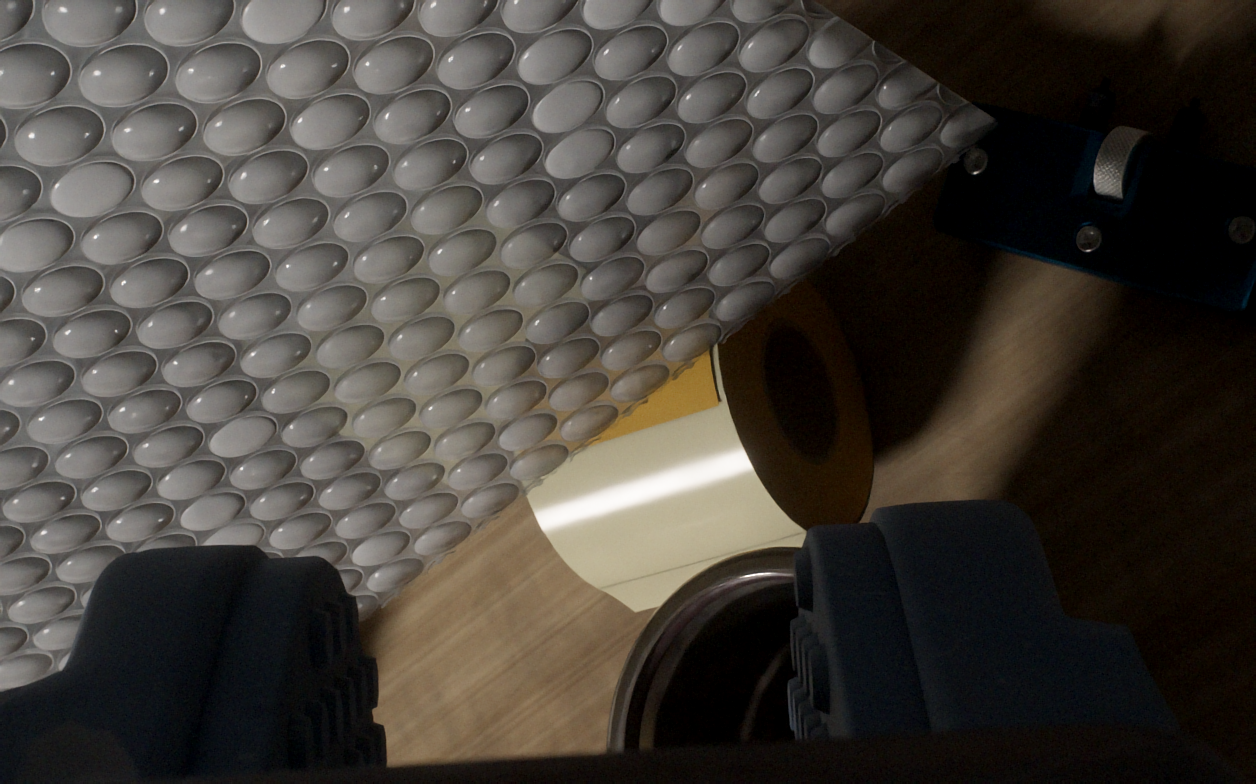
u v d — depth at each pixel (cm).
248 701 9.9
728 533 46.0
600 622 52.3
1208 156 46.6
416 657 55.0
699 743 42.8
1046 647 9.9
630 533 46.5
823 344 48.5
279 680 10.0
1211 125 46.7
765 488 44.9
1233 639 44.3
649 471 45.6
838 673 9.9
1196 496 45.3
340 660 11.6
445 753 54.0
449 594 54.8
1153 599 45.3
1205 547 45.0
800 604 11.2
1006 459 47.6
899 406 49.2
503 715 53.3
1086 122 47.0
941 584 10.3
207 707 9.9
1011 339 48.1
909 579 10.4
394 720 55.0
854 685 9.8
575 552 47.2
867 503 48.3
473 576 54.5
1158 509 45.7
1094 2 48.6
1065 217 46.6
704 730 43.0
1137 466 46.1
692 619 41.5
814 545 10.9
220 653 10.2
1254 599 44.3
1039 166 47.1
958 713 9.4
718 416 44.6
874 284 50.2
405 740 54.7
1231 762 43.9
